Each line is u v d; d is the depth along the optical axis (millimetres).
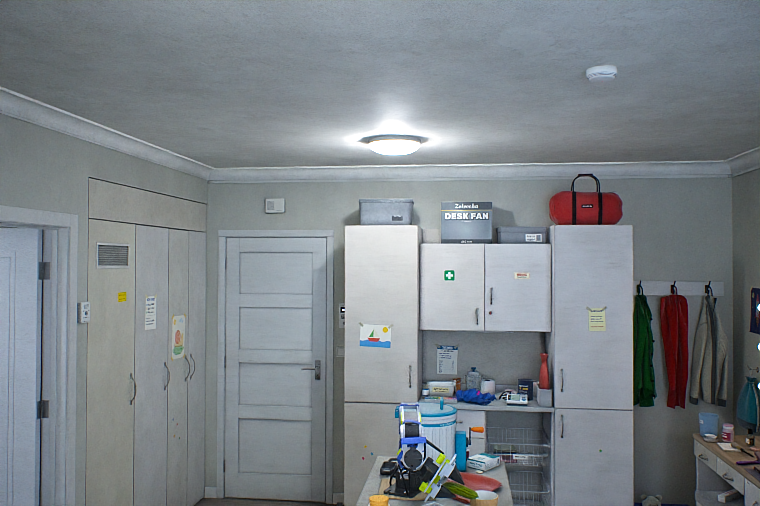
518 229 4775
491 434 5070
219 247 5351
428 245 4774
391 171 5179
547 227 5051
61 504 3458
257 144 4233
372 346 4668
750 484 3491
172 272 4737
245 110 3286
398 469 2798
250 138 4029
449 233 4918
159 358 4537
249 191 5342
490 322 4712
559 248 4523
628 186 4983
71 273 3492
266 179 5318
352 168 5185
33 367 3437
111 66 2554
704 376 4776
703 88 2845
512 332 4752
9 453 3445
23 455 3436
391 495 2714
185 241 4958
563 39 2229
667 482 4915
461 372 5105
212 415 5351
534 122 3543
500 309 4704
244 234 5329
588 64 2508
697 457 4344
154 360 4464
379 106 3193
